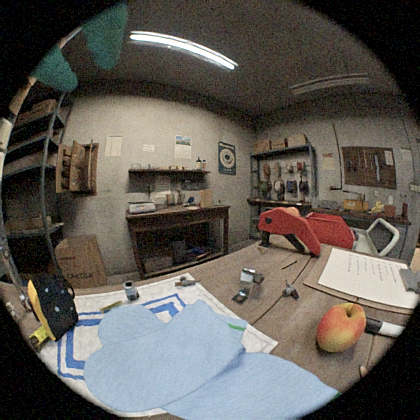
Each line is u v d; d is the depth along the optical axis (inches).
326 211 48.92
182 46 21.40
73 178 31.71
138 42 13.70
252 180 102.76
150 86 49.87
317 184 68.43
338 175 54.55
